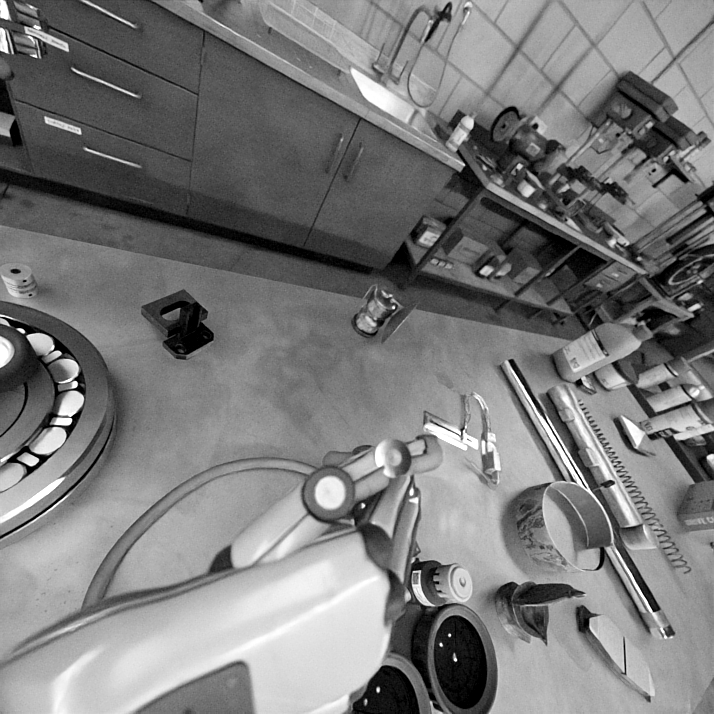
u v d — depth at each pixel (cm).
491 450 60.5
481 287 260.5
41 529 27.5
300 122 133.1
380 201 173.5
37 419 25.5
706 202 271.4
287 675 10.7
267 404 43.8
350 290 209.5
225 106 123.0
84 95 111.6
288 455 41.4
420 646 35.1
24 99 109.1
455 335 77.4
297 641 10.7
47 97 110.0
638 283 437.7
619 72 199.2
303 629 10.7
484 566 46.8
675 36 188.9
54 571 26.5
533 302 299.9
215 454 37.3
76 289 39.7
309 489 13.4
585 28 175.8
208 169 140.7
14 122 131.0
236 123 128.4
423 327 72.5
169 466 34.4
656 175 278.7
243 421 41.0
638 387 131.8
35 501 23.2
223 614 10.2
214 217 160.3
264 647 10.2
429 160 159.7
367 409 51.9
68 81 107.8
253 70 115.8
